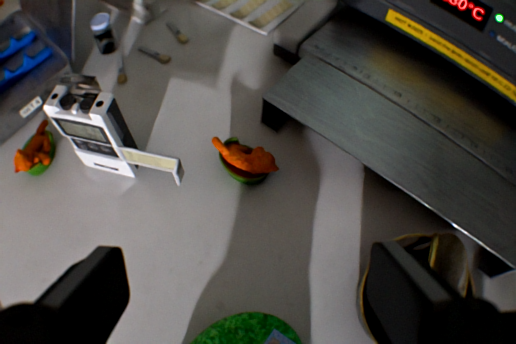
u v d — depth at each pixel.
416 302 0.063
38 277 0.244
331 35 0.367
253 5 0.461
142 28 0.431
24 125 0.333
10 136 0.321
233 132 0.343
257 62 0.401
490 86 0.310
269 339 0.197
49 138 0.308
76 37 0.420
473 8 0.293
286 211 0.299
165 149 0.327
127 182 0.305
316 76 0.328
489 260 0.269
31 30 0.423
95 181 0.302
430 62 0.356
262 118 0.341
